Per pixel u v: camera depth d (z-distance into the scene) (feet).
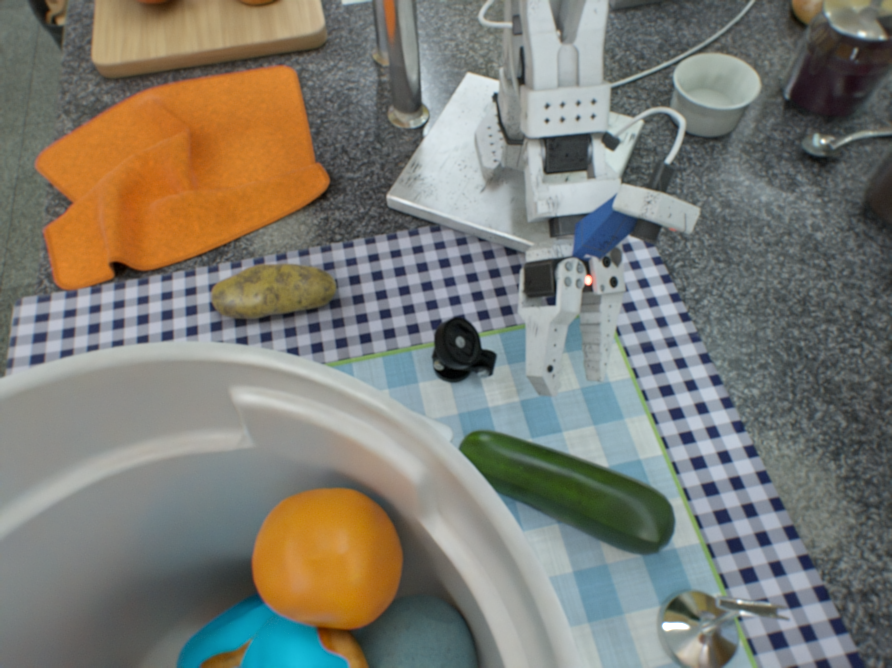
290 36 2.414
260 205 2.059
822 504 1.560
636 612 1.442
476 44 2.466
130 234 1.988
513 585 0.722
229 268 1.953
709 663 1.357
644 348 1.782
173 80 2.401
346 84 2.369
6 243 5.748
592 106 1.417
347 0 2.619
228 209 2.041
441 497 0.819
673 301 1.855
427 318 1.849
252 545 1.300
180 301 1.897
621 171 2.049
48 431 0.852
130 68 2.386
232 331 1.842
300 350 1.806
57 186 2.139
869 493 1.571
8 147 6.353
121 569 1.140
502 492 1.506
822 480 1.589
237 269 1.950
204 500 1.094
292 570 0.813
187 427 0.943
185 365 0.805
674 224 1.291
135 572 1.175
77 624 1.134
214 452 0.963
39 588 1.015
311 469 0.976
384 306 1.873
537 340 1.465
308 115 2.291
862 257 1.922
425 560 1.016
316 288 1.797
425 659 0.910
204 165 2.171
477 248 1.970
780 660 1.393
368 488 0.936
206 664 1.144
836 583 1.471
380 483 0.886
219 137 2.236
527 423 1.674
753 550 1.506
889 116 2.212
